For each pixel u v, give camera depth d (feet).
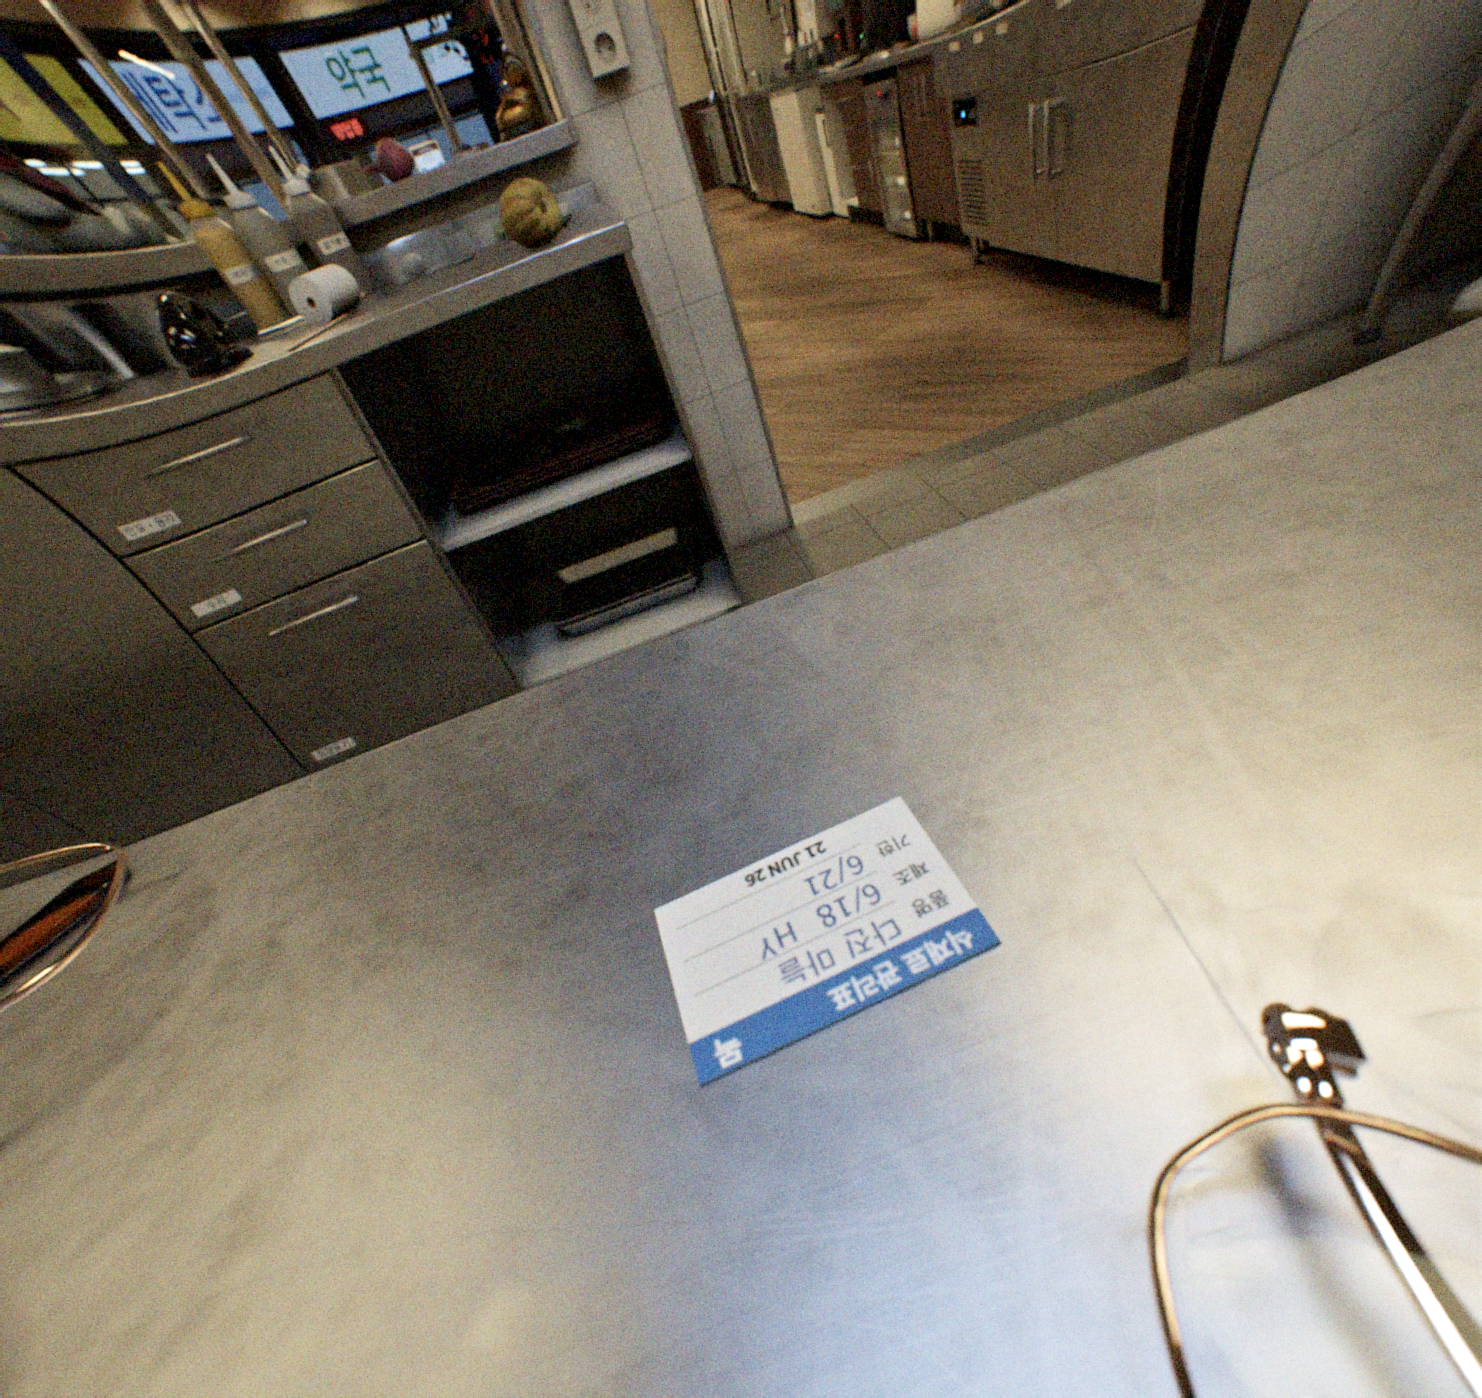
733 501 6.613
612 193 5.170
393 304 3.825
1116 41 7.331
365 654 4.625
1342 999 0.284
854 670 0.513
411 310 3.607
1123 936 0.326
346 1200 0.332
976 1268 0.253
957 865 0.376
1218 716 0.399
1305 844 0.332
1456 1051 0.269
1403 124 6.255
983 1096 0.294
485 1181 0.321
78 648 4.214
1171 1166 0.211
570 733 0.549
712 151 30.784
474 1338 0.281
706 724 0.513
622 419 5.103
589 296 5.451
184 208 4.409
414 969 0.423
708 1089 0.327
